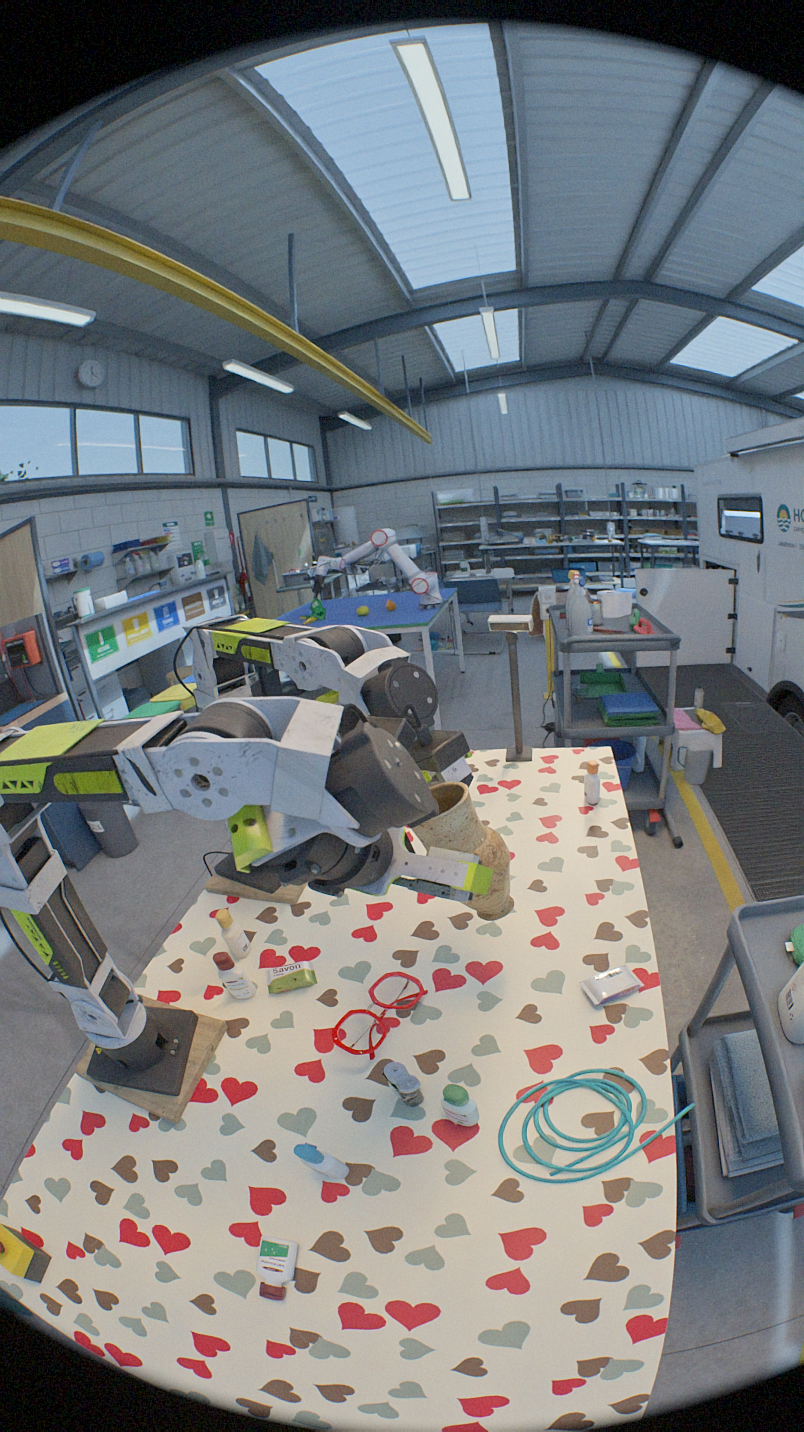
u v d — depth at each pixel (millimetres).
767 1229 462
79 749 270
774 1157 388
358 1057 504
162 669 4502
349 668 460
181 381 4514
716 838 1992
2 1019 1127
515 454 9122
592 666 4320
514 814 981
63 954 337
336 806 272
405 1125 410
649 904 1704
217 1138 372
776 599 3094
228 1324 114
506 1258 237
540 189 2067
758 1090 499
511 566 10181
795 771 2377
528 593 8220
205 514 5526
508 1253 243
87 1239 167
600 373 7859
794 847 1831
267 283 3149
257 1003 584
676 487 8908
